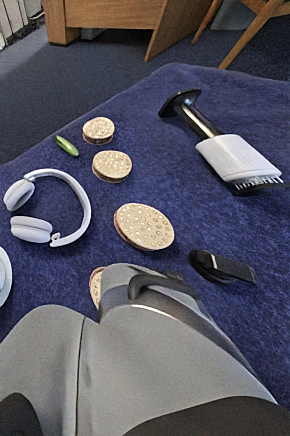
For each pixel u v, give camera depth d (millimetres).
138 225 268
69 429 57
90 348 74
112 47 1721
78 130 484
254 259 222
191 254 244
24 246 348
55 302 276
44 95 1687
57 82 1739
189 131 357
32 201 404
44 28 3072
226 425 51
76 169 411
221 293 216
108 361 69
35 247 338
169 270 226
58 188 399
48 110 1508
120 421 55
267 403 57
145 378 63
